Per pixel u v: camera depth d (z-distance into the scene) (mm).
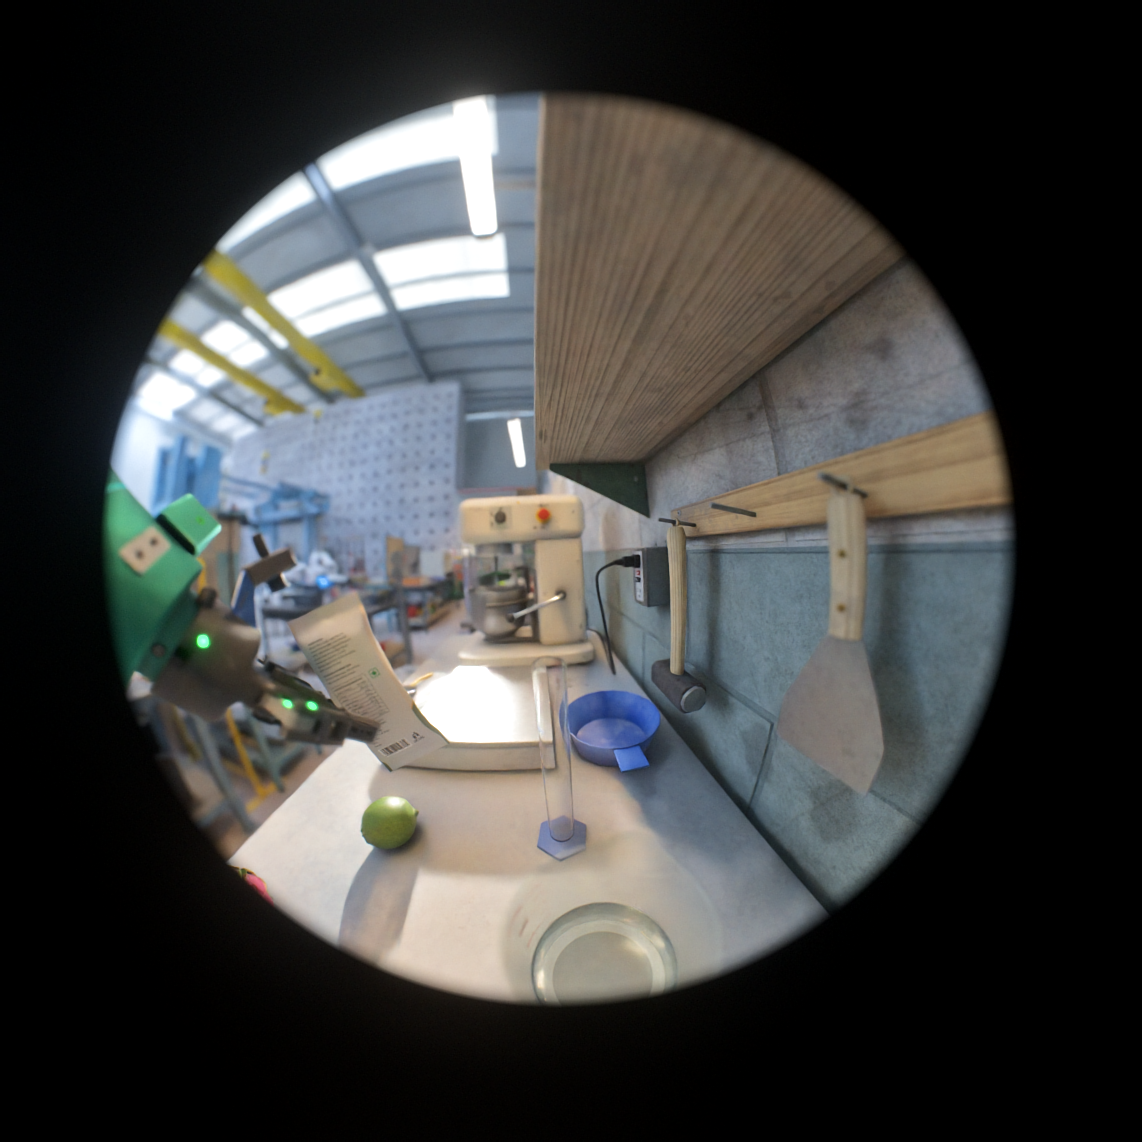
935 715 58
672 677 325
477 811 245
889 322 70
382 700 186
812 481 158
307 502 5197
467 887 140
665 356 206
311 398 7762
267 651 1837
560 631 779
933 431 61
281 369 5757
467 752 314
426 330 6388
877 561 119
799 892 77
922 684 73
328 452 6783
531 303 6015
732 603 298
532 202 3022
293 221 1745
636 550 511
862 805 83
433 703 409
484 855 182
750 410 236
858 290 77
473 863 170
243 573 110
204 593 78
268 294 3092
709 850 162
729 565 304
